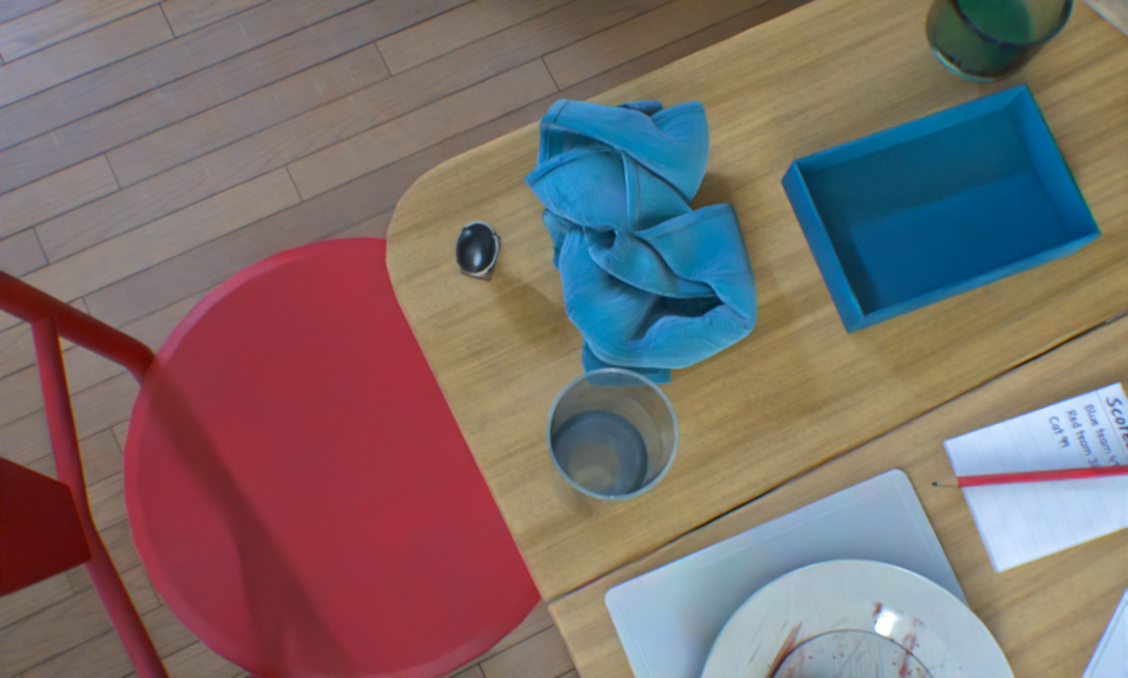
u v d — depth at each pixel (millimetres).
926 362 841
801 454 819
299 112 1659
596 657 779
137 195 1616
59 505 896
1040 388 841
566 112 815
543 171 815
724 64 887
